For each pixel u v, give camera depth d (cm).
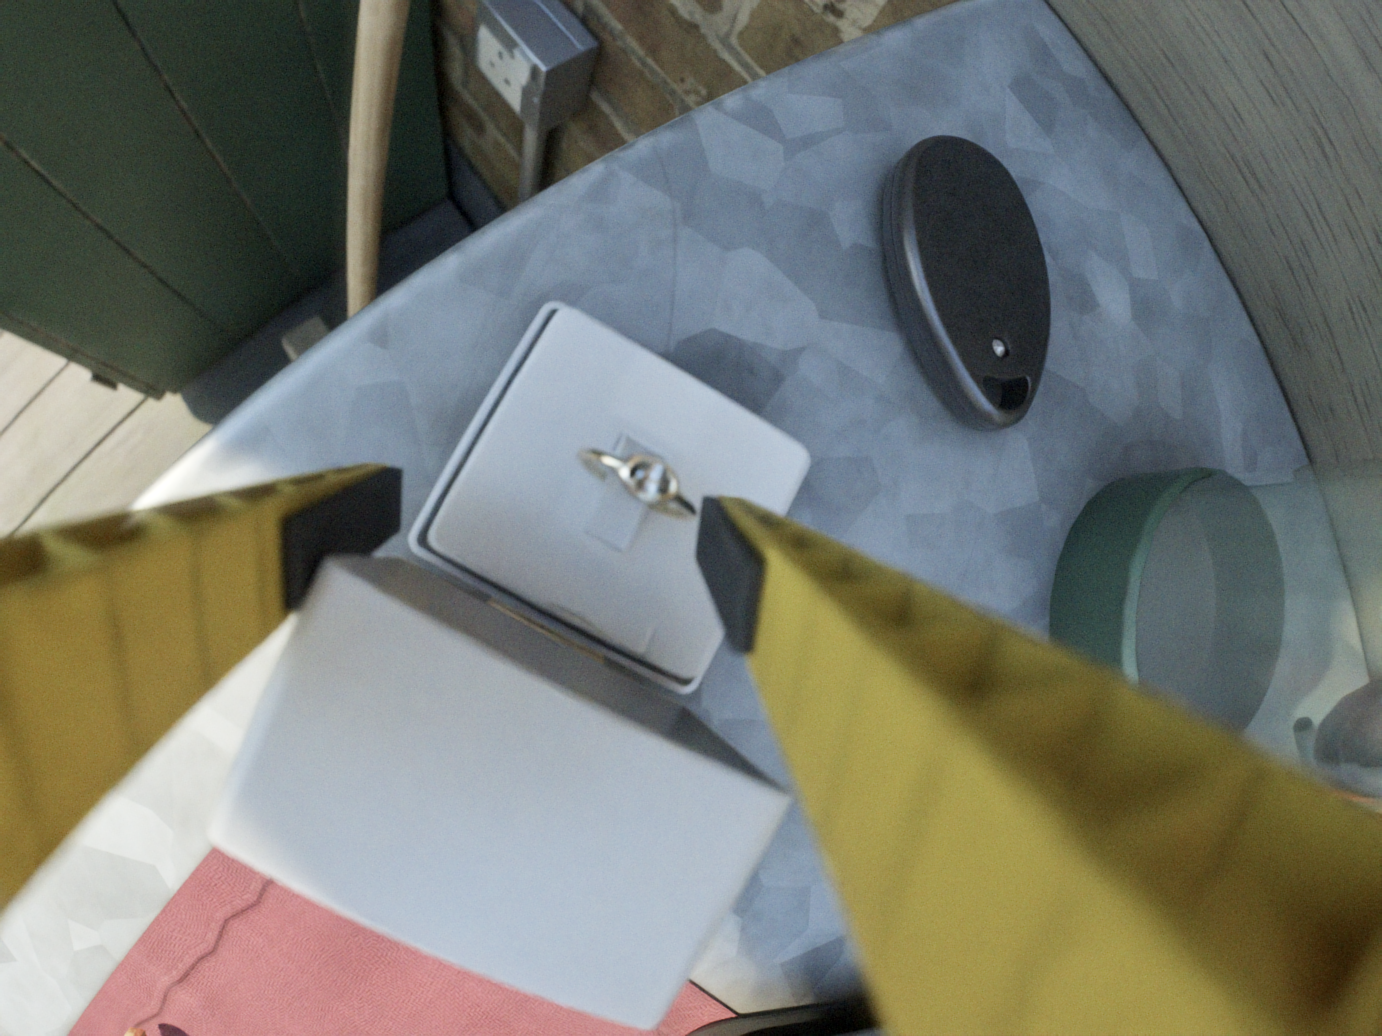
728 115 12.7
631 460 8.3
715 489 10.4
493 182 78.5
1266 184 13.4
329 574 5.7
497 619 10.2
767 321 12.7
